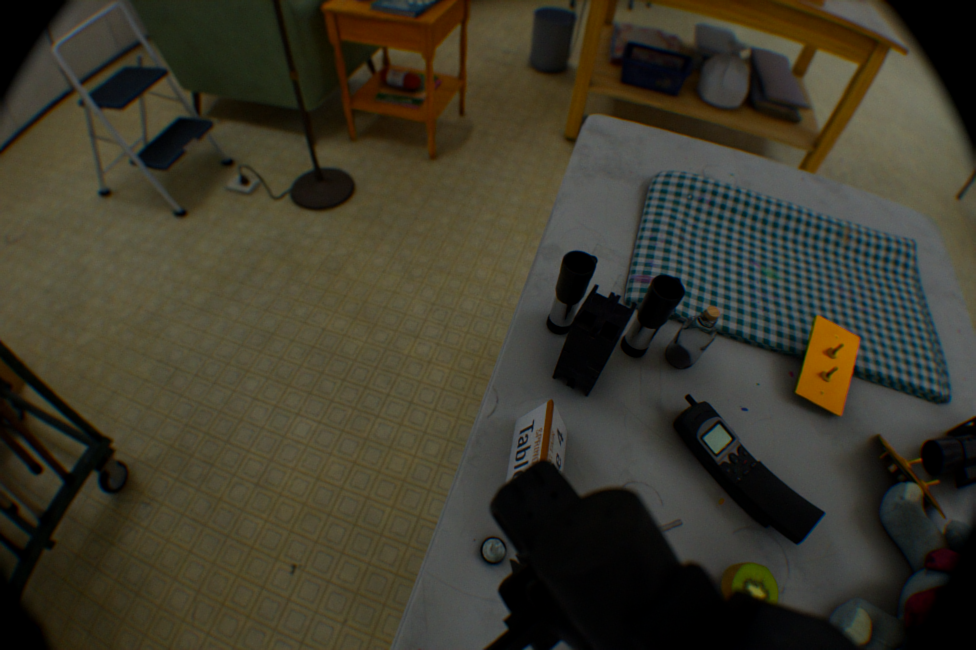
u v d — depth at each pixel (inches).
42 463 46.22
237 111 85.90
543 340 23.60
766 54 81.38
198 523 44.31
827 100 101.91
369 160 77.78
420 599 16.83
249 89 73.27
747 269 26.57
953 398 22.53
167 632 38.46
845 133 93.42
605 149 33.25
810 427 21.37
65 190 72.30
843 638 5.89
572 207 29.44
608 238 27.99
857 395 22.47
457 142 81.63
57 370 52.92
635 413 21.51
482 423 20.92
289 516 45.34
